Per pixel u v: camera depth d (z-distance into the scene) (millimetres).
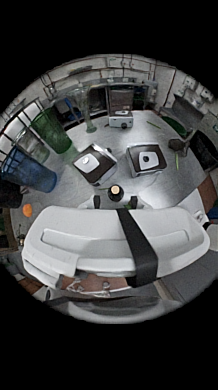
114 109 1412
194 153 305
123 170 268
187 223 61
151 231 61
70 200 251
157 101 1380
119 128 323
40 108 441
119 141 301
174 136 312
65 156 296
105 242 55
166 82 577
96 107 1368
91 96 1173
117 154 285
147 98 1277
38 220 61
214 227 133
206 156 234
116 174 266
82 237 57
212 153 261
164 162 214
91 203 119
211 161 225
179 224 63
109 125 319
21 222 229
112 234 60
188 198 335
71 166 282
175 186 249
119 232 62
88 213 81
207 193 1040
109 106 1321
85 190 257
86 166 216
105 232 62
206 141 270
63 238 53
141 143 228
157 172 227
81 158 223
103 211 86
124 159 279
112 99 1116
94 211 85
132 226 59
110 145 297
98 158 219
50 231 56
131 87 850
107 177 248
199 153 269
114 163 214
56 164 290
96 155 222
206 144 284
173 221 68
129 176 263
